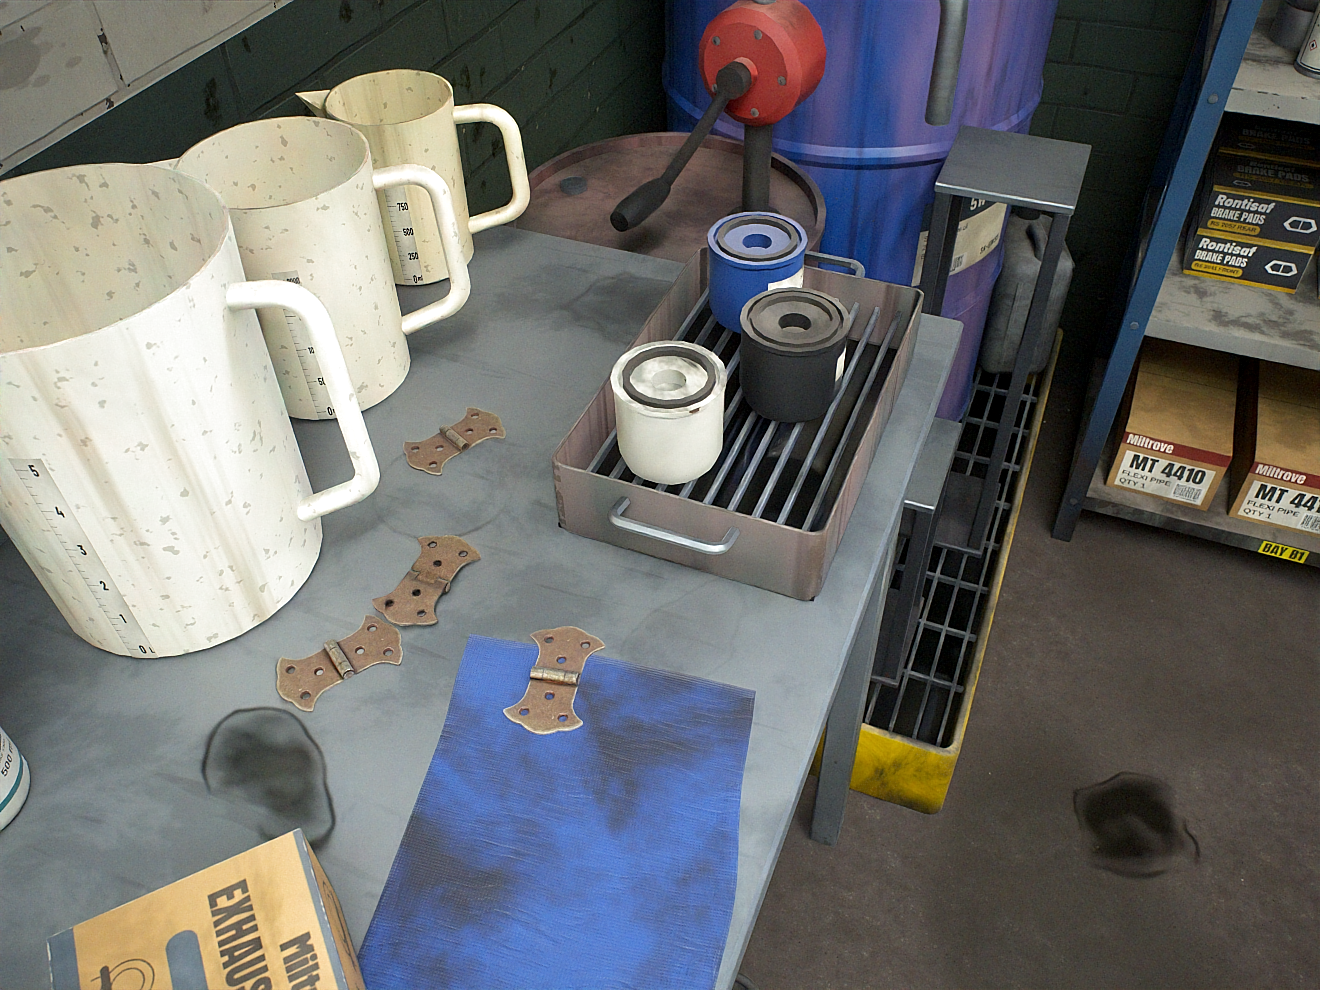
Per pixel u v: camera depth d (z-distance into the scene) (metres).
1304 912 1.503
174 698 0.706
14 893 0.614
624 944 0.586
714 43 1.128
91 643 0.732
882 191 1.528
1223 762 1.671
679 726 0.683
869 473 0.844
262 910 0.516
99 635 0.717
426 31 1.175
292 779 0.662
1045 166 1.383
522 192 1.022
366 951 0.586
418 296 1.027
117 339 0.563
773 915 1.514
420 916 0.599
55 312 0.726
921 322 0.983
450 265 0.885
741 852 0.624
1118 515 1.919
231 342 0.635
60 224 0.697
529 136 1.450
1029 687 1.776
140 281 0.735
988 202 1.622
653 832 0.632
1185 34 1.792
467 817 0.641
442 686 0.709
